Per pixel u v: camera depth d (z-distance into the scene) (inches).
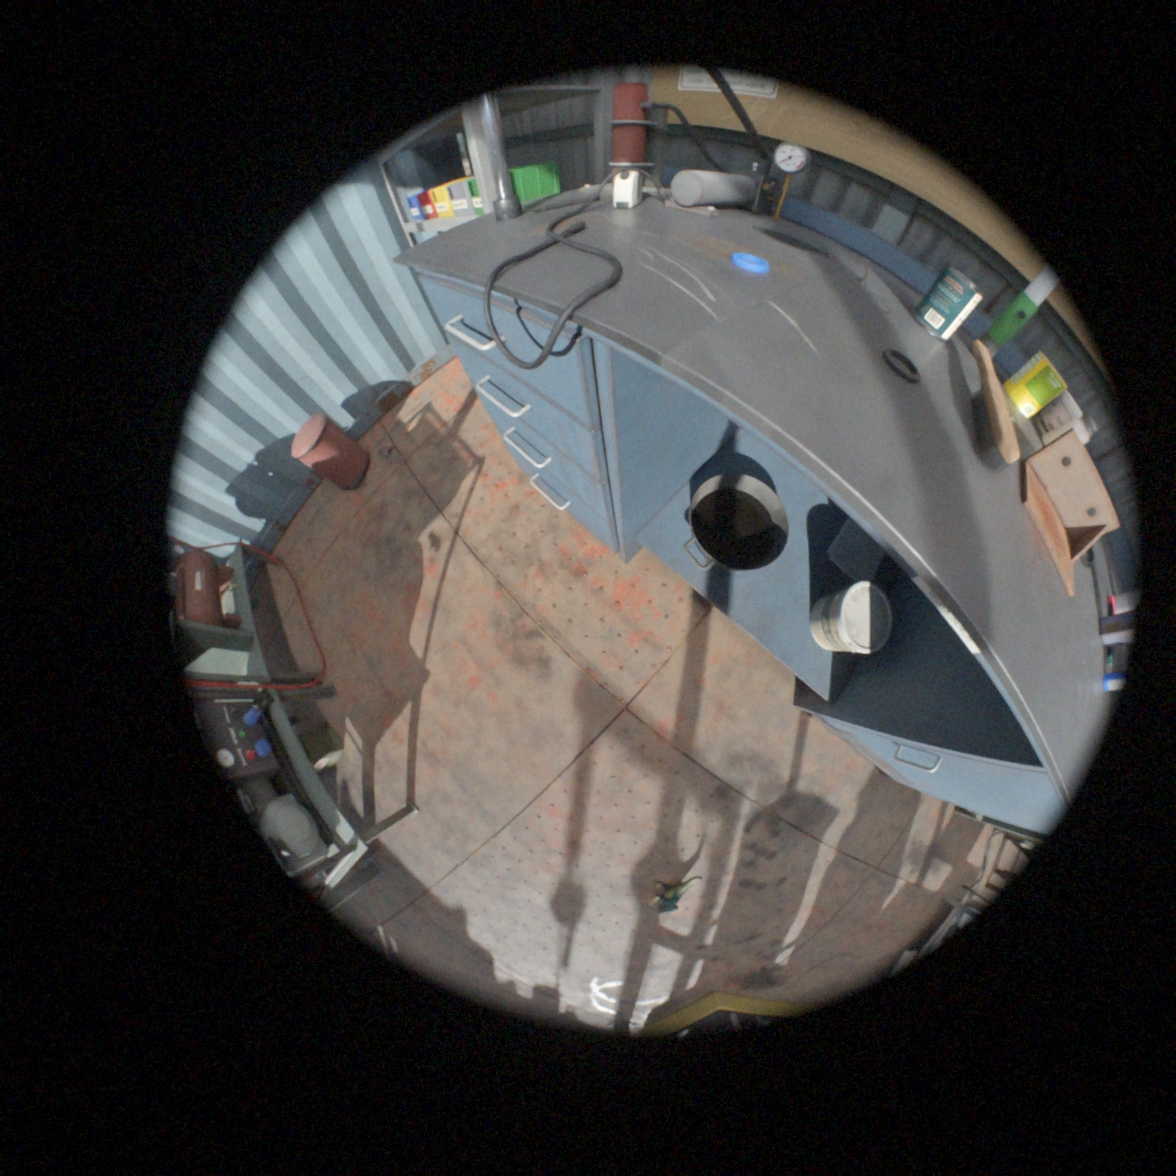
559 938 21.72
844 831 29.88
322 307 22.38
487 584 39.17
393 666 33.96
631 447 17.85
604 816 30.54
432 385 50.76
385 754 29.32
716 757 34.05
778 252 10.65
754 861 28.65
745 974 18.96
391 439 45.97
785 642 31.07
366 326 31.73
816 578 33.61
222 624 16.90
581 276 8.06
